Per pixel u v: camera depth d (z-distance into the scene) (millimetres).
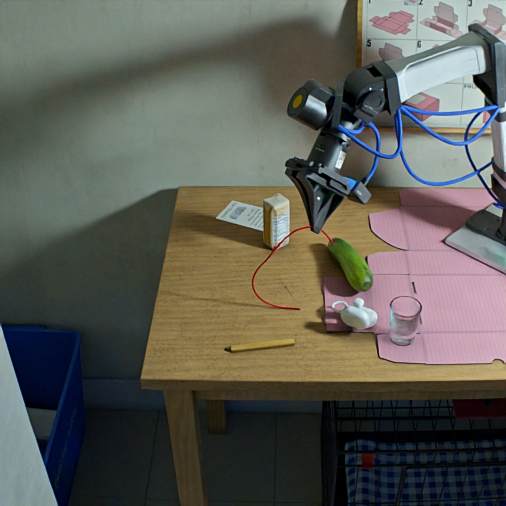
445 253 1557
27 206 1864
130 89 1675
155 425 2203
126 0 1557
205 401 2093
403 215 1669
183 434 1433
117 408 2250
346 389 1303
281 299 1463
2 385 793
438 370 1302
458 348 1338
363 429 2171
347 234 1623
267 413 2232
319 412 2225
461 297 1447
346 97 1329
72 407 1981
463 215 1664
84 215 1874
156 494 2007
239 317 1425
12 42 1616
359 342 1364
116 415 2235
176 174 1797
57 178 1815
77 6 1566
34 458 891
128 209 1859
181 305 1456
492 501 1917
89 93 1684
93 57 1633
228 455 2111
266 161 1768
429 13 1521
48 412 2148
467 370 1299
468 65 1287
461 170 1760
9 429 810
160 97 1684
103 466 2084
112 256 1943
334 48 1603
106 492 2013
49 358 2088
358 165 1764
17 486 826
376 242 1598
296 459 2094
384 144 1730
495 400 1567
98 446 2141
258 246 1597
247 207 1711
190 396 1371
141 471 2070
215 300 1465
